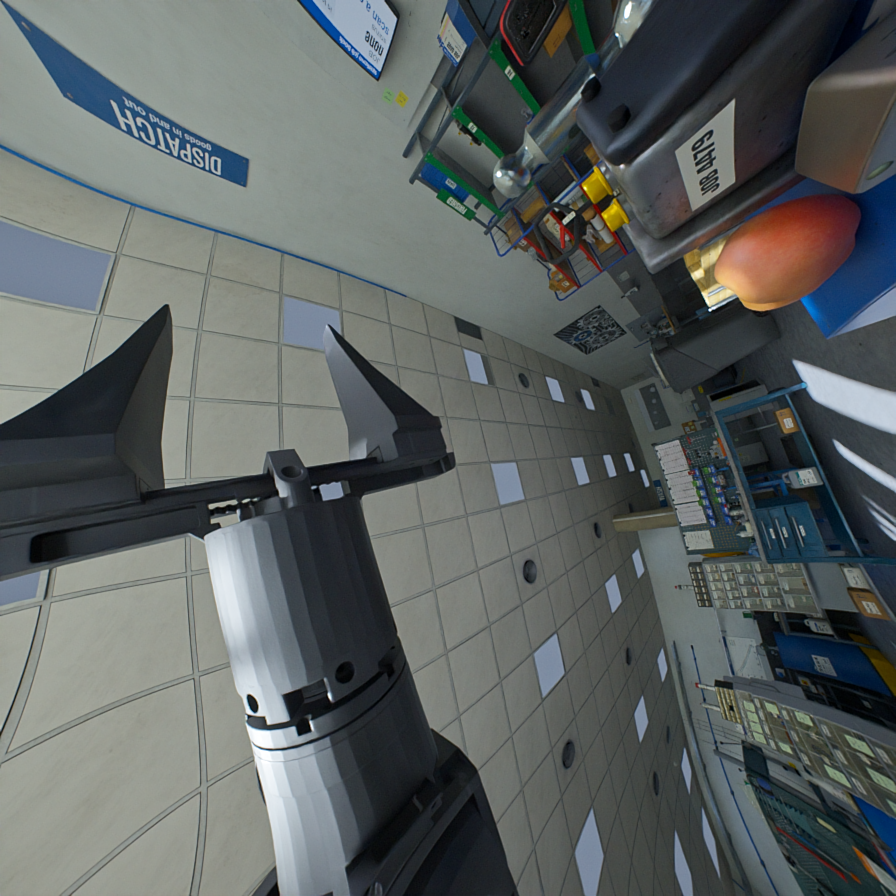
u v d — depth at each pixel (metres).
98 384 0.062
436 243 2.853
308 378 2.341
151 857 1.045
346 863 0.056
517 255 3.200
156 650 1.246
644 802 3.476
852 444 1.804
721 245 1.169
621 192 0.209
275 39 1.251
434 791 0.068
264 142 1.654
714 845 4.474
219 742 1.268
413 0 1.208
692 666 5.238
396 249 2.829
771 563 2.373
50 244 1.411
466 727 2.205
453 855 0.073
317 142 1.742
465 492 3.110
